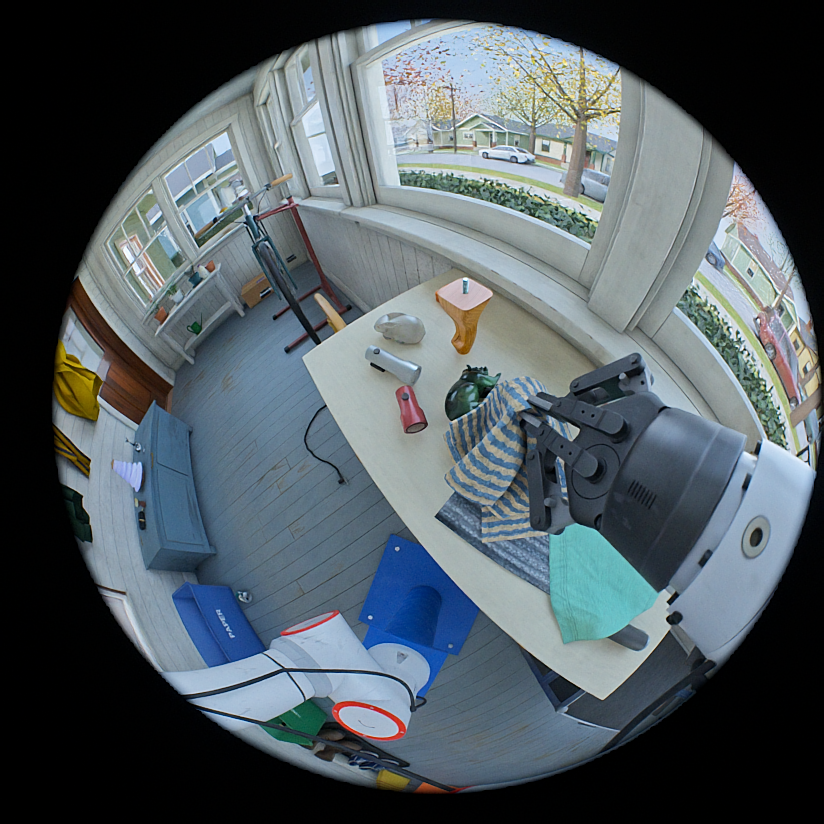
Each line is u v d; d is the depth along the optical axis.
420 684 0.234
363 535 0.916
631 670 0.106
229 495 0.998
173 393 1.457
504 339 0.403
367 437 0.337
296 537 0.908
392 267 0.796
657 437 0.063
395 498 0.296
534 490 0.140
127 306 0.650
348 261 1.157
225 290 1.452
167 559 0.476
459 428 0.274
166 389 1.430
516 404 0.196
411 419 0.302
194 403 1.347
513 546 0.255
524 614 0.212
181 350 1.385
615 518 0.070
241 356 1.502
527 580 0.231
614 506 0.071
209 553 0.761
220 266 1.413
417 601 0.611
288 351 1.438
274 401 1.266
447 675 0.576
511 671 0.557
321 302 0.634
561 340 0.397
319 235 1.280
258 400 1.282
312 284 1.825
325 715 0.343
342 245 1.057
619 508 0.068
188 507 0.806
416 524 0.280
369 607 0.751
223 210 0.496
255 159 0.825
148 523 0.455
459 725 0.371
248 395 1.310
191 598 0.504
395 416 0.350
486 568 0.248
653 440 0.064
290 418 1.203
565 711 0.140
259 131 0.572
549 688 0.255
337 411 0.360
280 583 0.790
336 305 1.618
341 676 0.156
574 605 0.195
